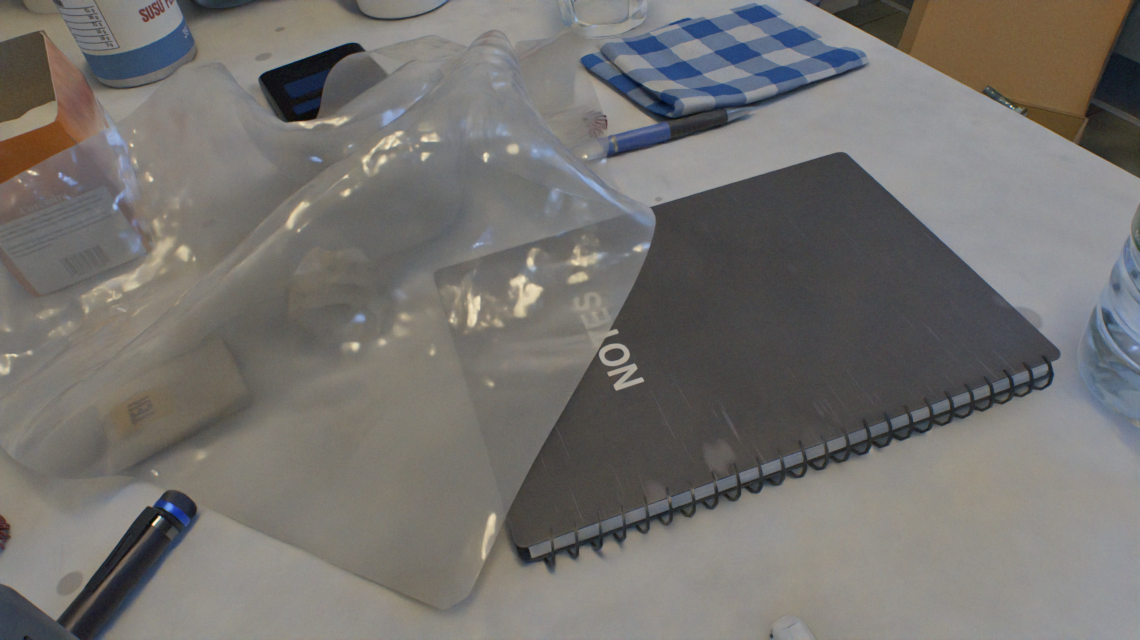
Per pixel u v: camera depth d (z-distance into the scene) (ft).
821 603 0.804
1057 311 1.041
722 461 0.891
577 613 0.826
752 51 1.593
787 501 0.890
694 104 1.410
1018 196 1.212
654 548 0.868
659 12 1.798
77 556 0.944
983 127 1.348
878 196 1.189
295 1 2.094
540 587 0.851
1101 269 1.085
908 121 1.385
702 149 1.395
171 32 1.822
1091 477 0.867
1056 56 4.798
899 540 0.842
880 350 0.978
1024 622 0.767
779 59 1.559
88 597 0.853
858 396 0.933
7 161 1.172
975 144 1.317
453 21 1.889
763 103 1.479
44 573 0.932
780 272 1.097
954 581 0.804
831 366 0.970
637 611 0.820
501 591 0.853
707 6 1.792
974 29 5.034
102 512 0.986
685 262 1.133
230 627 0.858
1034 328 0.975
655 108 1.478
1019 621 0.768
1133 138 5.163
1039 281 1.082
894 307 1.026
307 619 0.855
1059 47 4.784
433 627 0.833
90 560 0.938
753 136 1.406
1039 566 0.804
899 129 1.371
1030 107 4.912
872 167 1.304
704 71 1.556
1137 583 0.780
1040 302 1.055
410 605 0.853
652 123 1.473
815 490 0.896
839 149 1.350
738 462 0.888
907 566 0.821
